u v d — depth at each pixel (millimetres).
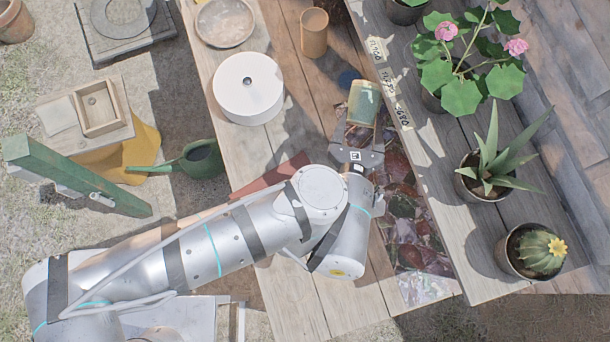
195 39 1459
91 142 1406
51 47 2377
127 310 627
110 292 604
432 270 1254
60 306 561
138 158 2026
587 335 1976
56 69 2342
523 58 906
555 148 890
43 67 2345
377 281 1261
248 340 1974
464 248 897
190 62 2352
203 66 1432
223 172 2186
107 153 1798
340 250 801
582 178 844
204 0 1668
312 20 1305
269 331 1985
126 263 601
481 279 880
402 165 1338
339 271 820
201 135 2239
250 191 1315
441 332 1979
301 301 1233
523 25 874
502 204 921
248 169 1337
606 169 777
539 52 849
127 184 2153
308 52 1409
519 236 824
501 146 956
